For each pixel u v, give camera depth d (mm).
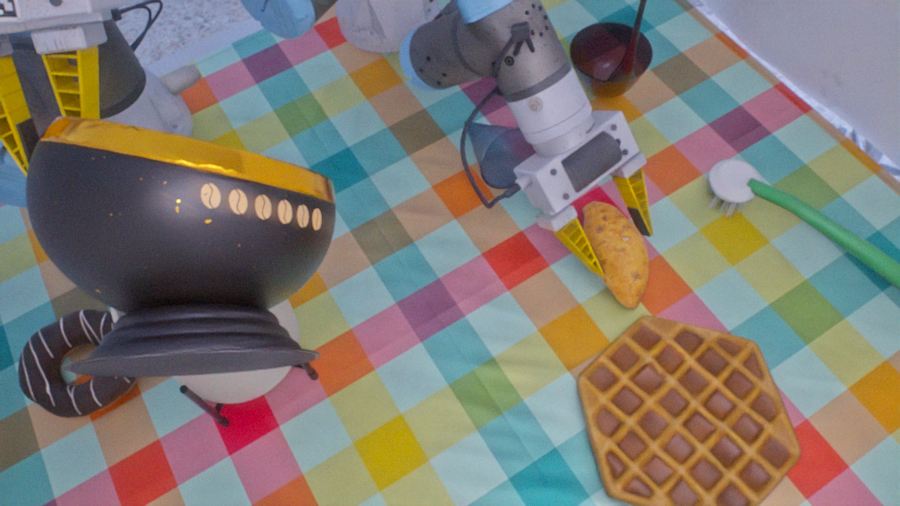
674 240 705
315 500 599
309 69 851
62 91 373
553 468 601
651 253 700
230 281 358
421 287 695
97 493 611
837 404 614
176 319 348
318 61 857
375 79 836
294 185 370
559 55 574
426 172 764
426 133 791
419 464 609
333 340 672
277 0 668
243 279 362
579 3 882
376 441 621
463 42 587
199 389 564
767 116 777
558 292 684
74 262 348
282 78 846
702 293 675
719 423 594
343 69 848
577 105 586
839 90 750
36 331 694
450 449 614
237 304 376
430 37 623
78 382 665
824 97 771
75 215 334
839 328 649
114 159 330
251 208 349
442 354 659
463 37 585
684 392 609
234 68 859
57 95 374
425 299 688
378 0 806
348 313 685
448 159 771
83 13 349
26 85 591
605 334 660
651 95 801
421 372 651
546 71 568
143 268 341
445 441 618
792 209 668
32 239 750
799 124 769
